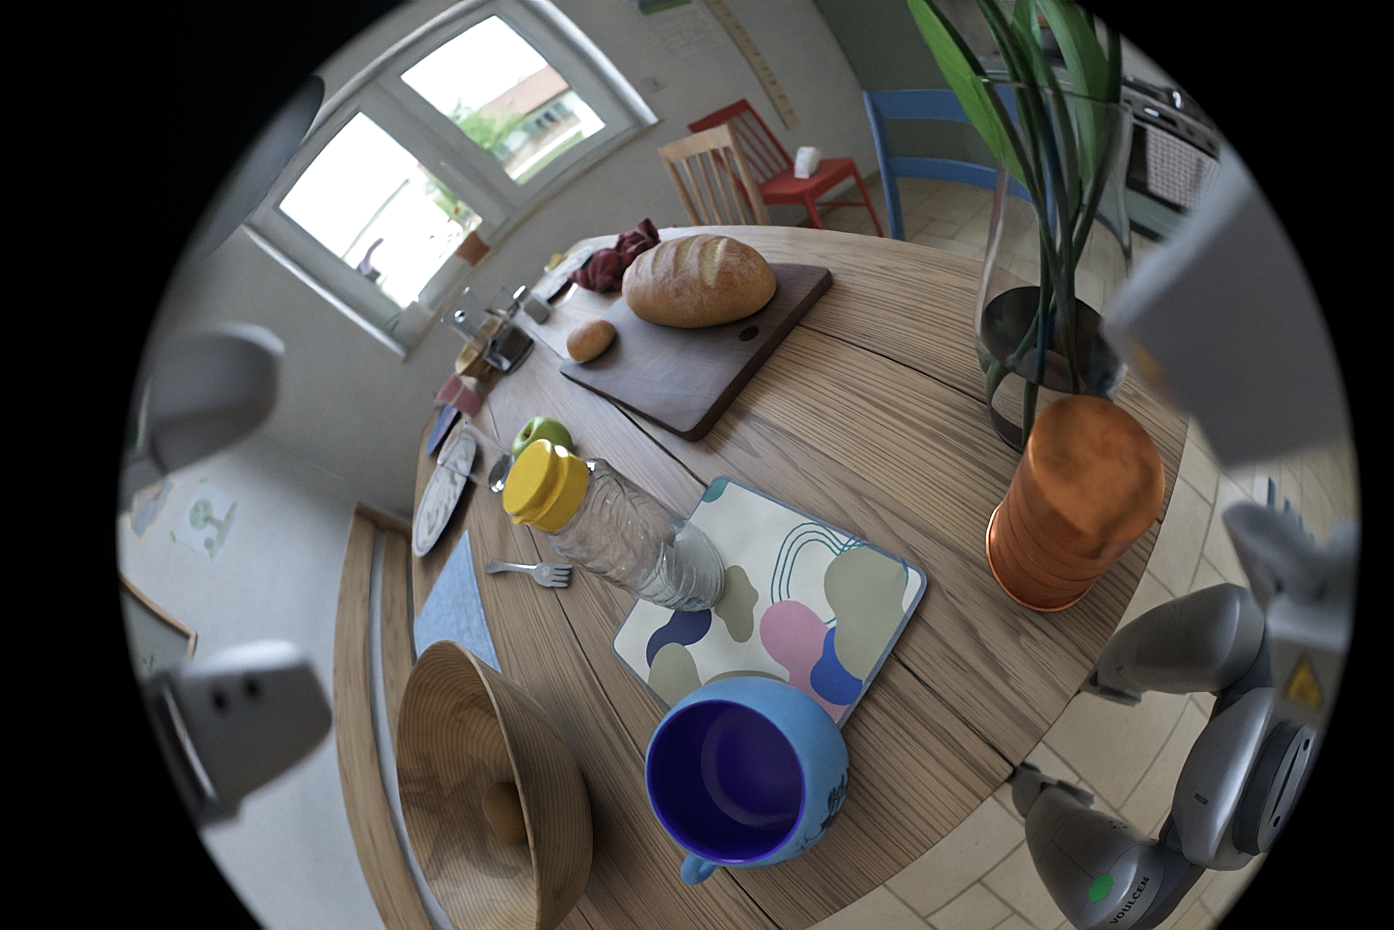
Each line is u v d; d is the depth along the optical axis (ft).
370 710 1.866
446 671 0.846
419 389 3.658
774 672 0.760
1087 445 0.352
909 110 1.204
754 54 2.752
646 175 3.729
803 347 1.088
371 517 3.375
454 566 1.636
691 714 0.699
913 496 0.777
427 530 1.998
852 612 0.736
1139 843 0.340
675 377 1.211
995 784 0.489
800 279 1.145
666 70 2.578
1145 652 0.739
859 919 1.950
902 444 0.831
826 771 0.488
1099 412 0.353
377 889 0.771
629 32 1.816
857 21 2.101
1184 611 0.594
